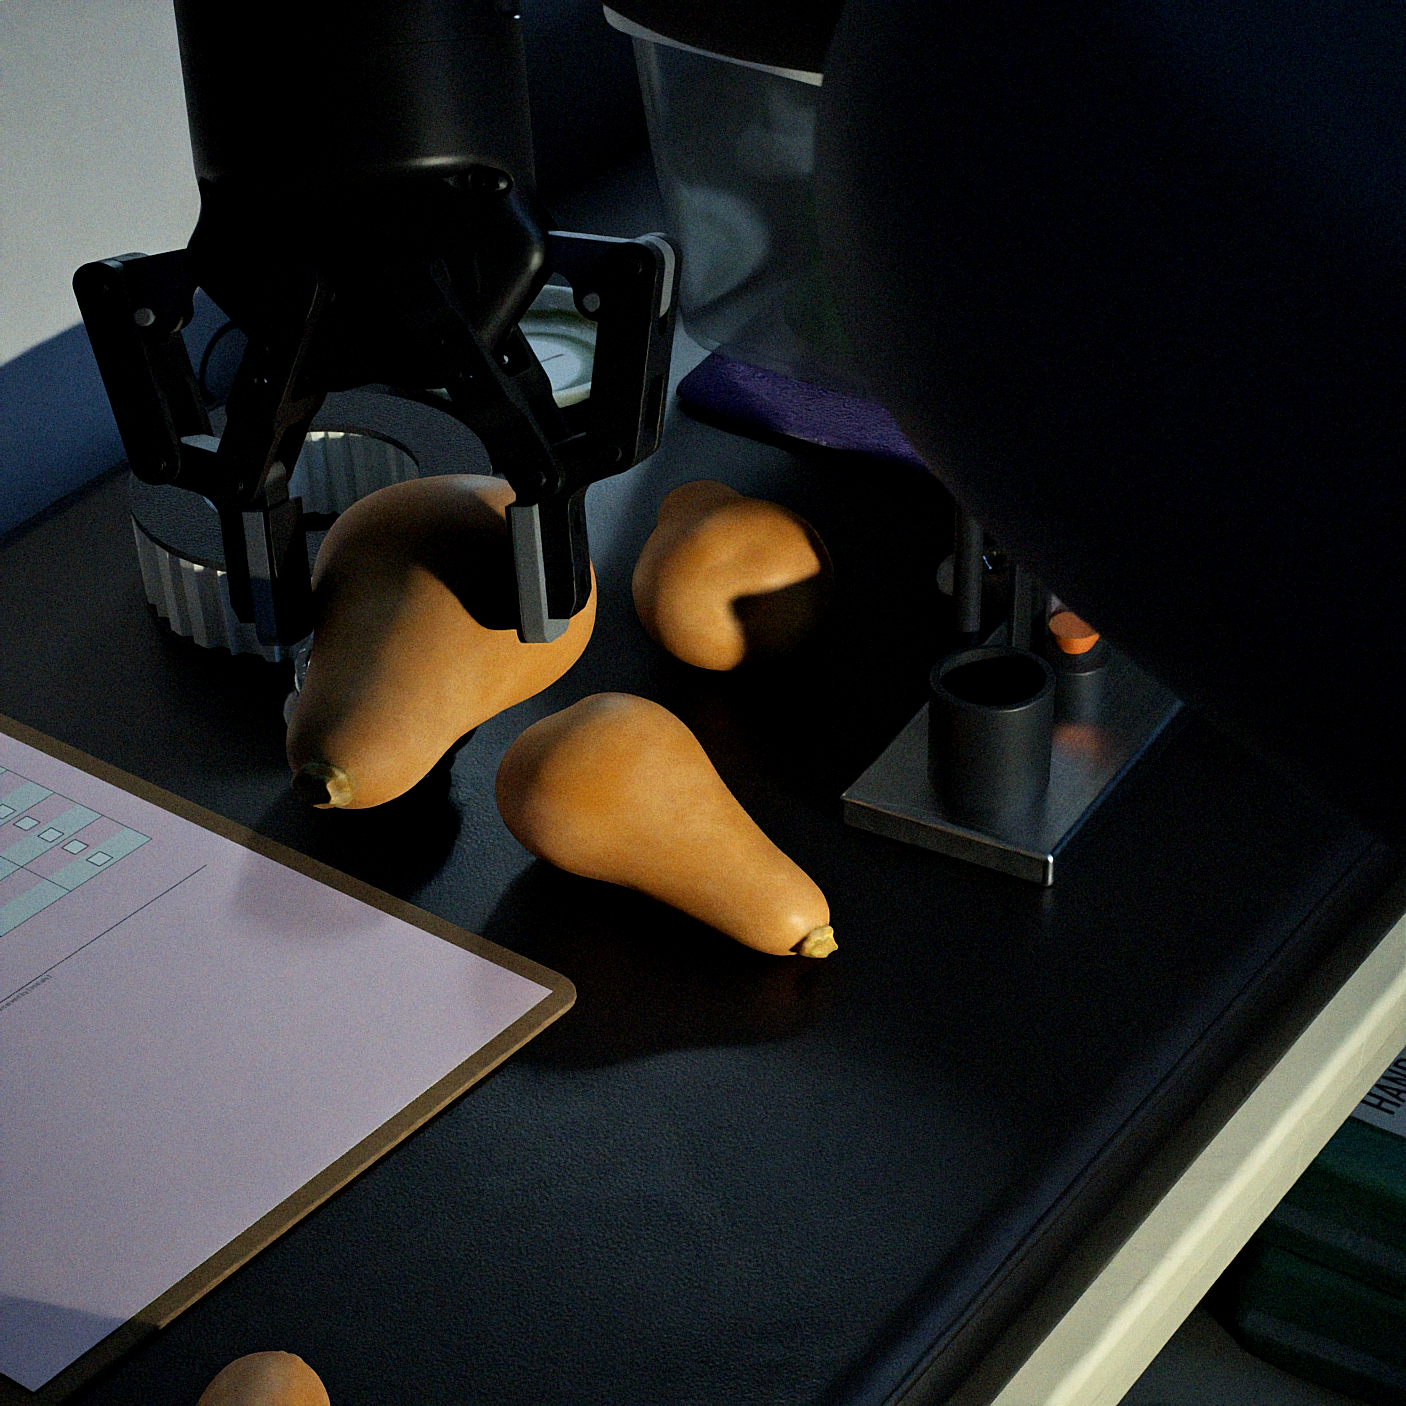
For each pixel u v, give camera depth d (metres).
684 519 1.123
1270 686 0.374
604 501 1.244
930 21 0.379
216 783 1.107
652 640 1.169
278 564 0.778
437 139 0.721
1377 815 0.382
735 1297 0.910
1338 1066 1.076
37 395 1.295
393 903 1.048
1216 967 1.018
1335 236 0.345
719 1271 0.918
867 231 0.393
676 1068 0.986
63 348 1.298
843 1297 0.909
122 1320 0.904
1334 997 1.100
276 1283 0.919
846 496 1.243
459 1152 0.959
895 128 0.384
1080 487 0.376
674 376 1.319
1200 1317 1.779
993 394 0.380
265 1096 0.976
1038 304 0.368
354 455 1.214
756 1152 0.956
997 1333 0.920
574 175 1.474
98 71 1.254
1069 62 0.362
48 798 1.097
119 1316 0.906
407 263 0.739
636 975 1.021
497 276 0.744
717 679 1.149
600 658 1.161
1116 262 0.359
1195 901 1.044
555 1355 0.894
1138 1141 0.970
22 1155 0.959
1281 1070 1.072
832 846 1.071
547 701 1.140
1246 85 0.351
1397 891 1.089
